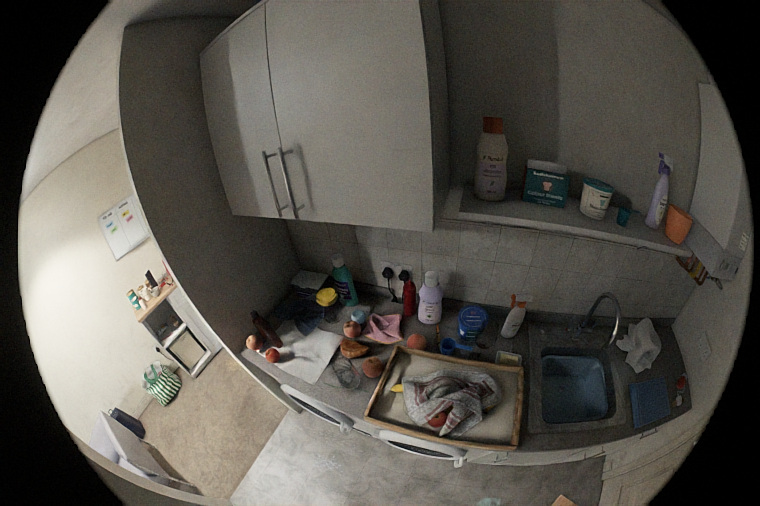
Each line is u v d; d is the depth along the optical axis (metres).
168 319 1.460
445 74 0.525
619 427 0.308
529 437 0.461
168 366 1.408
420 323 0.978
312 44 0.354
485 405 0.553
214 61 0.432
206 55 0.422
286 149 0.533
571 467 0.612
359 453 1.077
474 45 0.460
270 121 0.501
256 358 0.843
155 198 0.485
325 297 0.960
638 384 0.392
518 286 0.836
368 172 0.491
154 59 0.280
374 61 0.348
